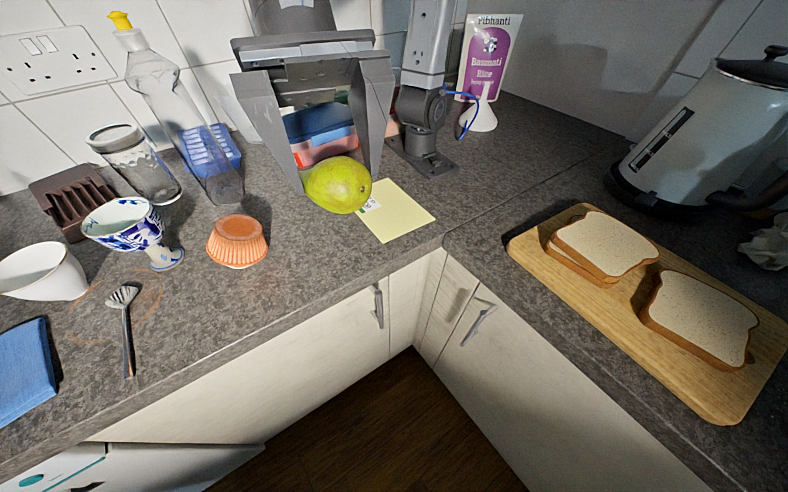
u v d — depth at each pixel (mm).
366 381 1098
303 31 186
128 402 282
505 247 411
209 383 420
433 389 1075
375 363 932
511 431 656
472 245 414
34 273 341
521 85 783
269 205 480
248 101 180
